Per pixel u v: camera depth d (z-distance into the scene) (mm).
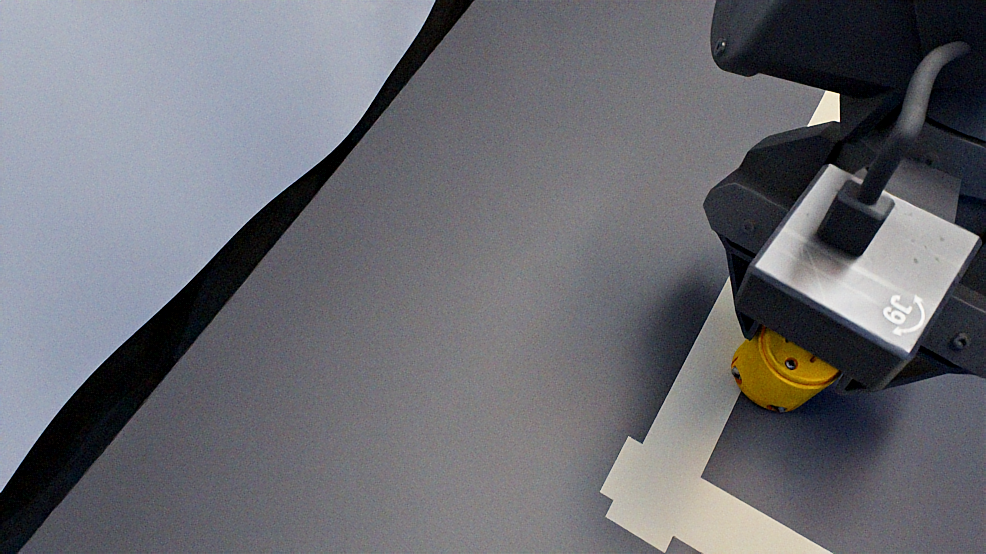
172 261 367
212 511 341
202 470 348
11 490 518
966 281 271
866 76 230
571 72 450
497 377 369
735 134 433
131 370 572
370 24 398
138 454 351
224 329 377
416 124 432
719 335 381
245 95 343
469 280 391
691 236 405
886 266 190
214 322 379
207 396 363
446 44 457
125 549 334
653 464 353
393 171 418
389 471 349
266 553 334
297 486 346
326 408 361
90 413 553
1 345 307
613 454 355
